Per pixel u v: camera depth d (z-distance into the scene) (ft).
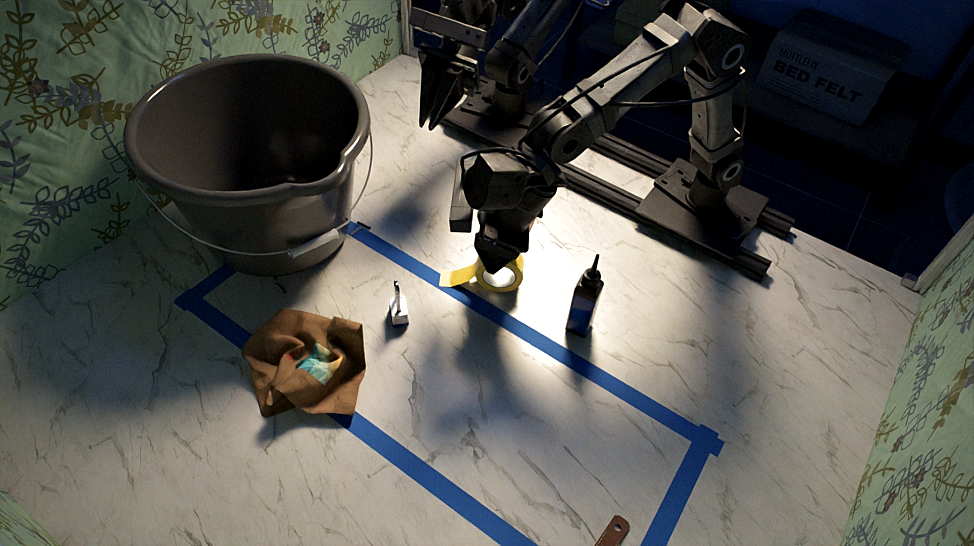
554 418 3.129
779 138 8.743
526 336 3.424
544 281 3.673
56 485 2.777
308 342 3.253
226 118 3.643
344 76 3.446
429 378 3.226
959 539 1.880
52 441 2.900
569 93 2.844
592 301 3.195
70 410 2.999
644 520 2.841
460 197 3.062
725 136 3.395
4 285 3.262
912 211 7.970
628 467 2.994
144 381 3.117
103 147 3.353
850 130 7.845
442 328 3.423
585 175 4.130
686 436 3.112
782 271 3.838
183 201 2.862
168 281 3.506
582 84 2.832
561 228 3.949
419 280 3.621
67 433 2.928
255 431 2.991
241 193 2.841
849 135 7.779
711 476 2.991
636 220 4.035
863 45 7.856
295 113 3.725
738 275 3.796
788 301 3.693
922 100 8.362
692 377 3.328
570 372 3.300
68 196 3.321
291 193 2.907
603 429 3.109
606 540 2.764
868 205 7.989
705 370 3.360
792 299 3.705
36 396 3.032
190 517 2.728
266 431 2.994
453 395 3.174
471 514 2.810
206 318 3.369
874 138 7.773
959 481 2.076
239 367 3.198
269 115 3.731
